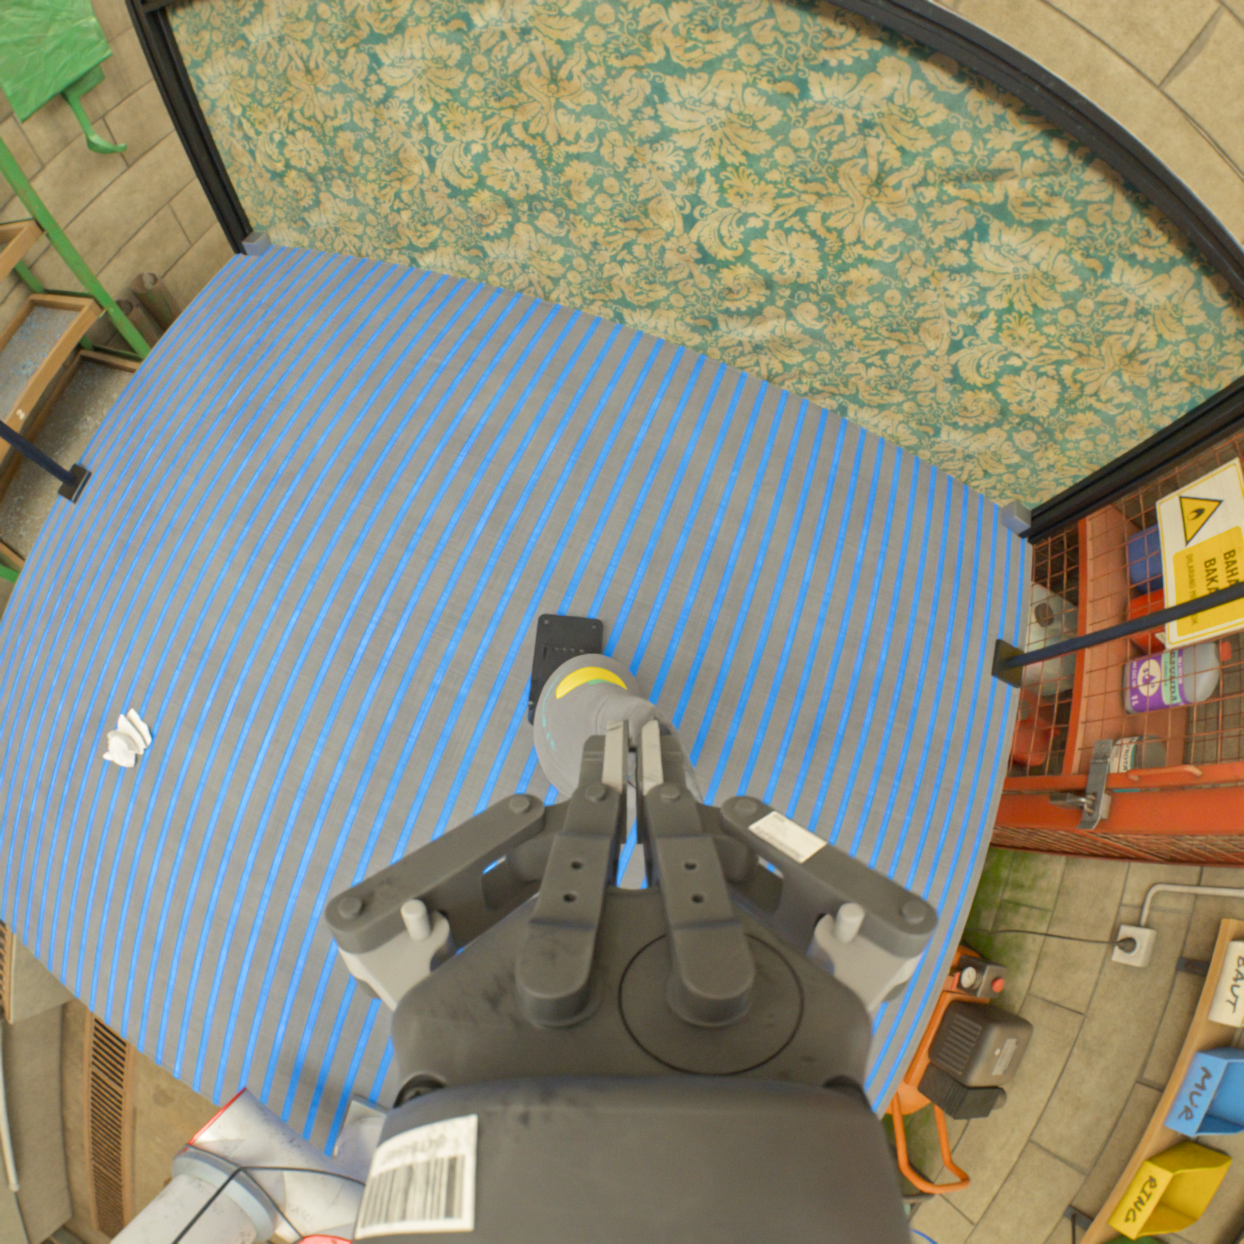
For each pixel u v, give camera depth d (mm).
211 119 452
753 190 479
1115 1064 606
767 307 638
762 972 83
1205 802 456
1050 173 300
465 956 86
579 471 693
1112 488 571
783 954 86
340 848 548
